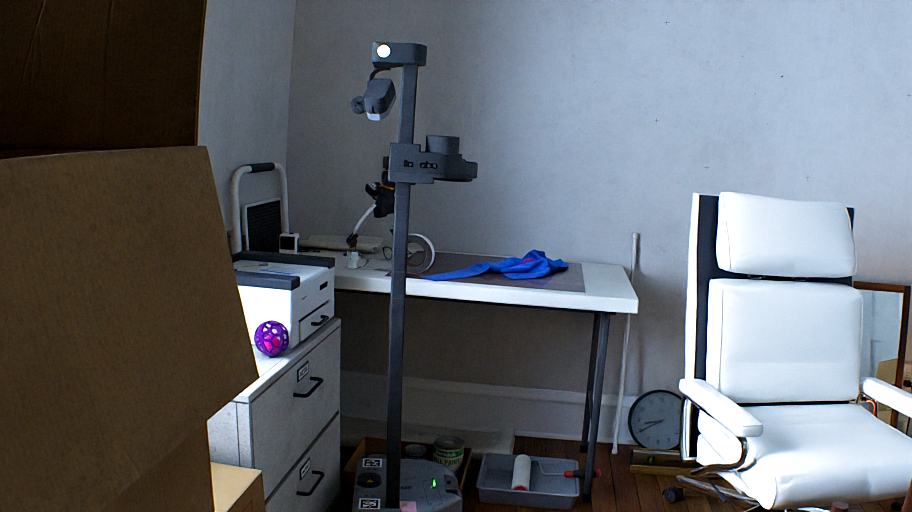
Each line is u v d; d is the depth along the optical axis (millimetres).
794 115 2618
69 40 711
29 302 415
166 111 719
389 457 1884
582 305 2143
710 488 2252
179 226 640
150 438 534
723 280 2102
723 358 2025
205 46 1979
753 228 2076
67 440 429
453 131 2703
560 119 2673
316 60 2682
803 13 2547
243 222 2327
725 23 2574
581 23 2606
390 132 2716
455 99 2681
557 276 2397
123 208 551
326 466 2054
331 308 2101
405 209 1768
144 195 587
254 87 2377
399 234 1778
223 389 676
